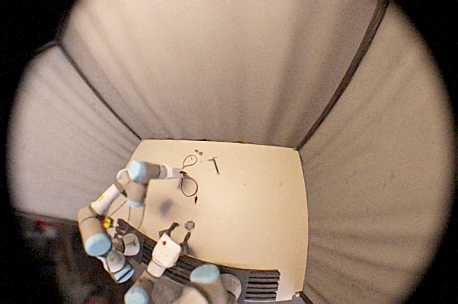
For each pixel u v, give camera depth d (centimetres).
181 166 58.5
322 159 37.7
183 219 43.7
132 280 53.0
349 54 11.6
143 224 41.0
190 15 12.1
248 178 53.4
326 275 15.8
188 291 10.5
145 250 30.6
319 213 32.5
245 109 44.5
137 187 22.7
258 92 35.4
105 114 39.4
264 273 26.5
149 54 20.7
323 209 30.7
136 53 19.0
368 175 14.7
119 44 13.1
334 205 25.4
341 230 19.0
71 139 18.9
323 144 37.6
